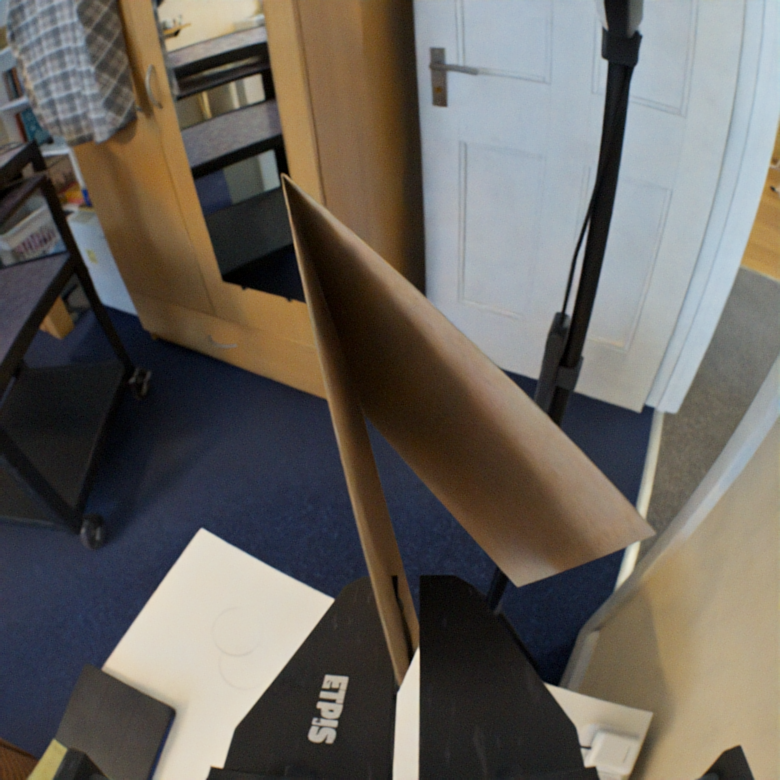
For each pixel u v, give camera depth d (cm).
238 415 174.3
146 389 184.0
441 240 153.3
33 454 143.2
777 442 42.9
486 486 17.0
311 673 10.9
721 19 68.8
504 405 11.3
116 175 138.8
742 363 170.8
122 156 131.3
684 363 142.2
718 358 173.8
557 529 13.5
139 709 45.4
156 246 154.9
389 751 8.6
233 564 59.8
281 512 147.9
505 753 8.3
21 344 108.6
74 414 153.9
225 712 46.9
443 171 135.9
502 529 19.1
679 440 151.1
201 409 177.5
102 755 40.7
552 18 91.0
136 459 164.2
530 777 7.1
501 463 14.1
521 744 8.5
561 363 43.8
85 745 41.3
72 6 85.6
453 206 142.7
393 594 12.9
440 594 13.4
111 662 50.4
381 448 160.9
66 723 43.0
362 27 100.9
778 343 176.4
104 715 44.4
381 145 128.5
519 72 106.0
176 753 43.0
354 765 8.3
